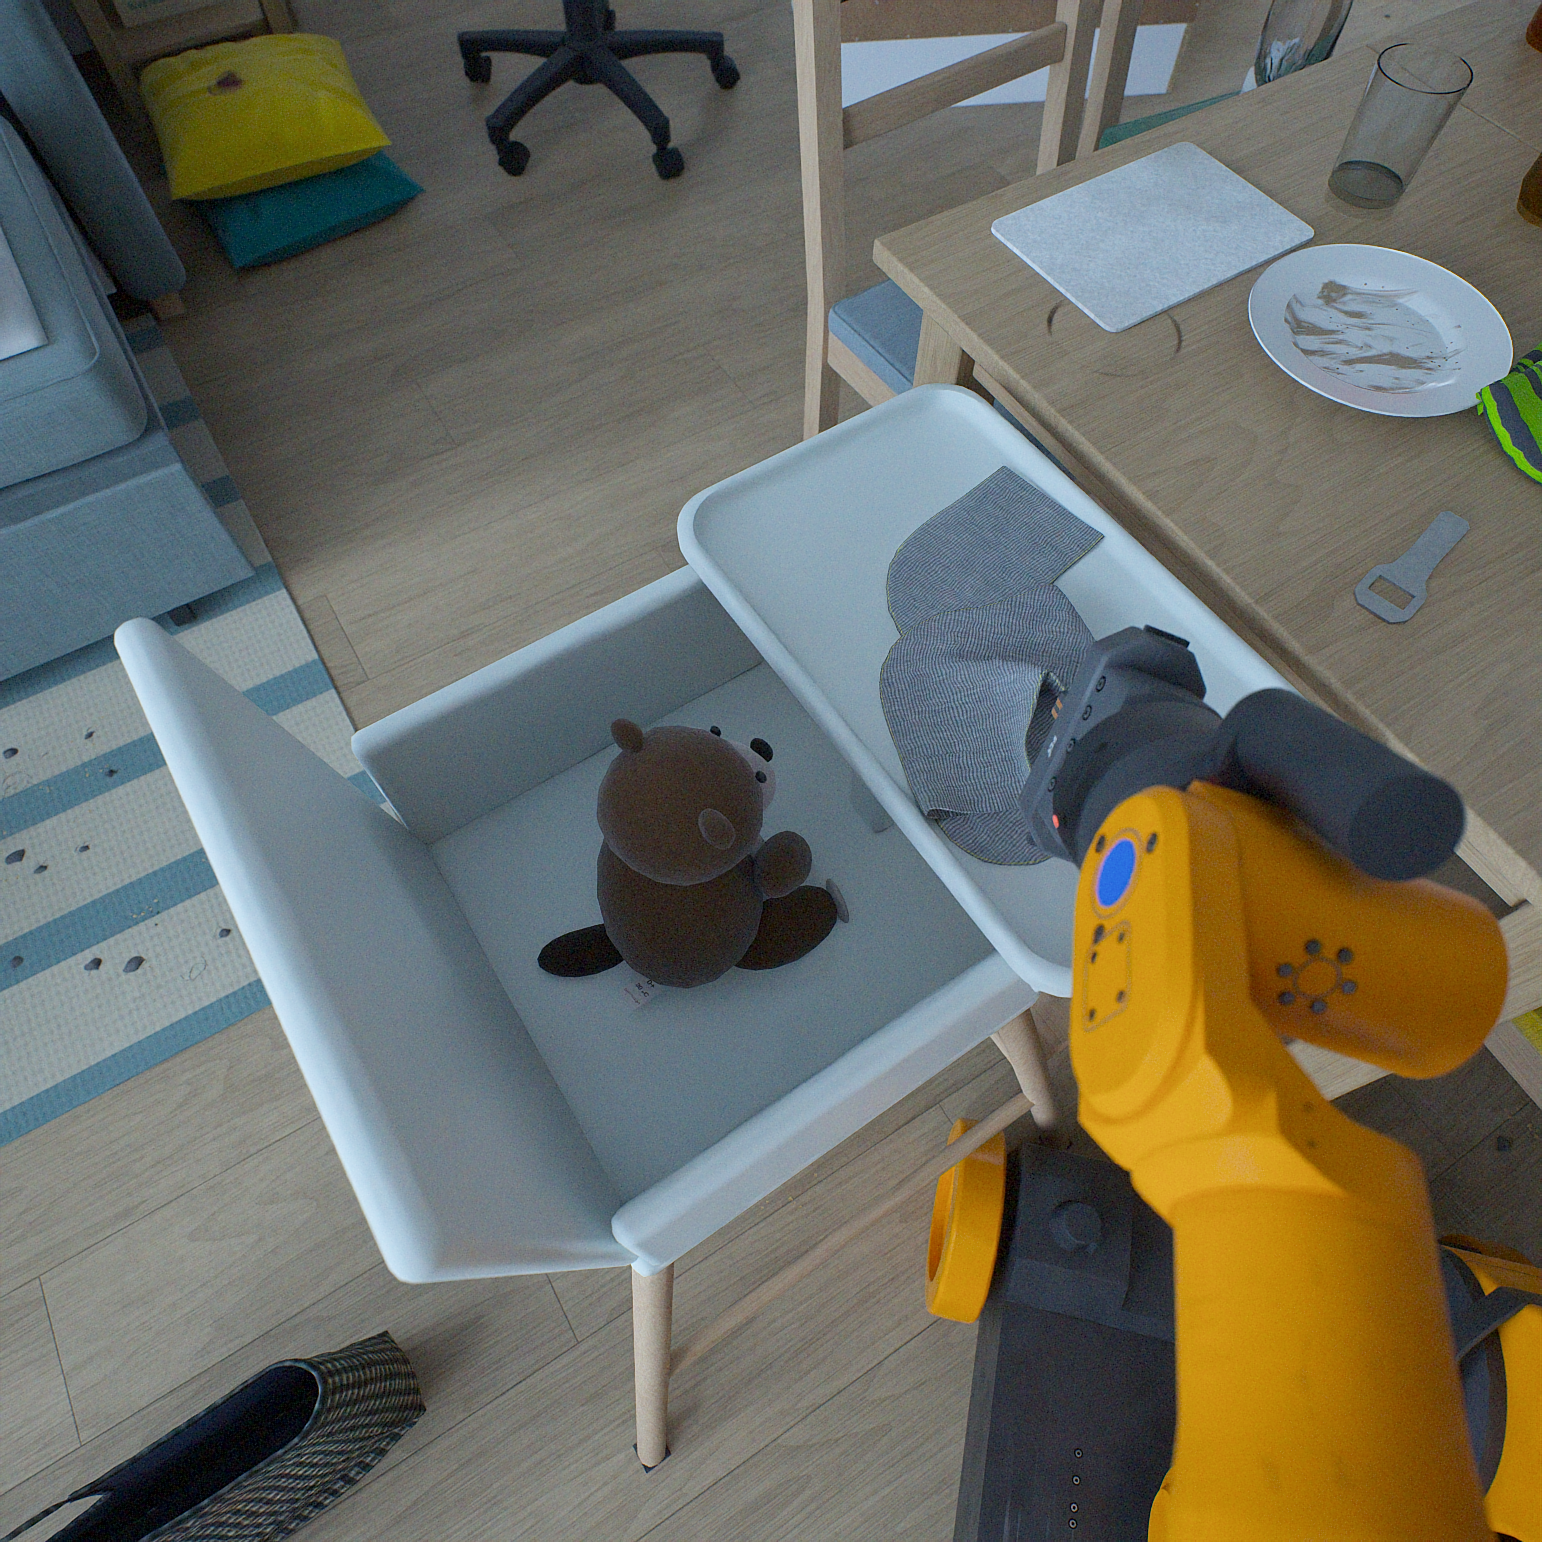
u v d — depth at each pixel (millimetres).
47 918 1386
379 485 1767
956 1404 1129
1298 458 781
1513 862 629
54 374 1263
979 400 805
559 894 790
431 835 796
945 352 961
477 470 1785
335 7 2508
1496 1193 1234
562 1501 1086
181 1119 1268
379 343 1937
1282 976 319
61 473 1354
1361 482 770
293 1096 1282
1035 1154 1072
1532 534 746
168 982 1345
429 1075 480
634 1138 705
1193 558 746
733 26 2475
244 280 2022
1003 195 935
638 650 769
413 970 561
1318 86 1022
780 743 854
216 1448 1077
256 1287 1180
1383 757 313
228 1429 1049
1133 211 917
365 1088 407
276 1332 1159
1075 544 750
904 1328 1164
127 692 1558
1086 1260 1004
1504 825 635
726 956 687
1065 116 1322
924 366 1002
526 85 2130
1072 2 1226
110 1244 1201
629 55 2213
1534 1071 908
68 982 1344
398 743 692
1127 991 311
